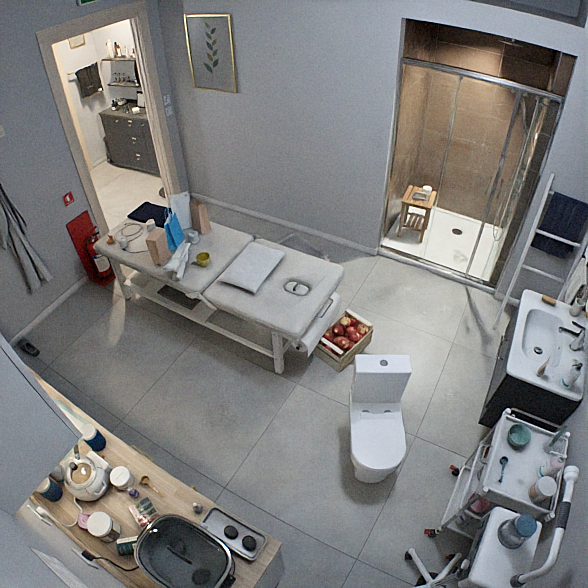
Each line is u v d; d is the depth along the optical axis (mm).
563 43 1948
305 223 4099
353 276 3714
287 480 2459
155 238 2761
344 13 2548
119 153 5205
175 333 3317
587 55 1909
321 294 2697
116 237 3209
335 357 2927
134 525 1472
